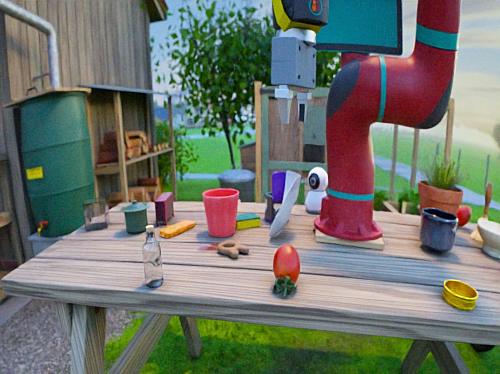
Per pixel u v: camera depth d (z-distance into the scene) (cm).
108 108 352.8
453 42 49.0
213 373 169.4
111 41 340.0
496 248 70.1
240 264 74.0
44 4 227.9
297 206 116.3
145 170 464.1
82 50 291.2
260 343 188.5
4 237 263.2
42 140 205.7
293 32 42.9
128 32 374.7
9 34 197.6
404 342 176.1
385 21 63.5
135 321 217.1
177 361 179.5
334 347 179.4
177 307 64.2
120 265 78.0
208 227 92.0
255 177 329.9
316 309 56.3
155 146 403.6
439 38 49.7
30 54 224.8
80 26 281.4
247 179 320.4
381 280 64.3
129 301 67.1
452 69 52.6
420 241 77.7
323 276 66.5
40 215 227.7
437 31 49.1
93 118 326.3
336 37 69.9
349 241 80.5
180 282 67.9
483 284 59.0
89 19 293.4
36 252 249.5
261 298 60.2
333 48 71.3
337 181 80.5
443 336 50.4
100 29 315.4
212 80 484.8
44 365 180.3
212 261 76.4
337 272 67.8
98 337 81.7
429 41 51.7
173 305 64.4
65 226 232.4
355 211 79.8
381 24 64.2
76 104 215.0
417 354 135.5
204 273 71.0
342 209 81.4
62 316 76.7
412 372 142.9
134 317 221.5
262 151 293.3
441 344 103.8
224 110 530.3
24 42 215.7
